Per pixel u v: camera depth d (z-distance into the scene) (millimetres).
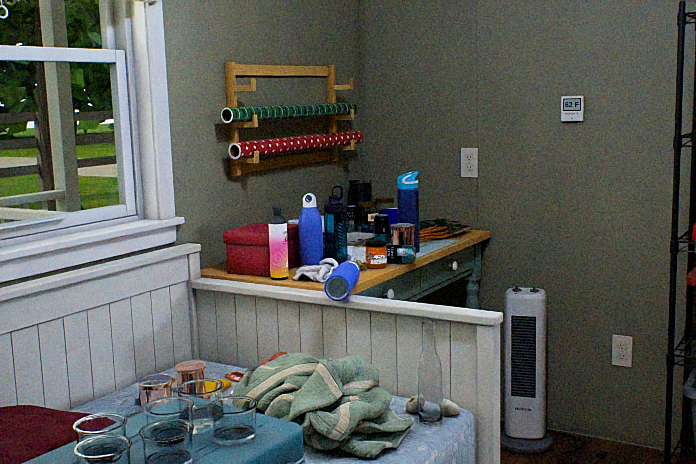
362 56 3396
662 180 2853
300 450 1536
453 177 3262
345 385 1870
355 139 3219
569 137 2999
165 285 2402
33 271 2097
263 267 2494
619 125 2901
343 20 3281
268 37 2879
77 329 2146
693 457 2924
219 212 2712
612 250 2978
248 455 1430
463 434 1963
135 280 2301
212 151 2666
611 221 2965
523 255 3158
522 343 2968
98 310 2202
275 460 1476
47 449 1626
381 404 1814
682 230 2843
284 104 2981
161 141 2452
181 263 2454
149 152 2450
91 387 2197
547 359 3169
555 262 3096
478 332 2009
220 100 2684
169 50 2476
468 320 2014
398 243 2702
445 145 3260
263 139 2888
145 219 2500
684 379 2885
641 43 2823
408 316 2122
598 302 3033
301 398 1819
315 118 3154
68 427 1701
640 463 2890
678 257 2863
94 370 2202
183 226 2571
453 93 3210
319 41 3146
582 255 3038
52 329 2079
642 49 2824
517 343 2972
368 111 3419
